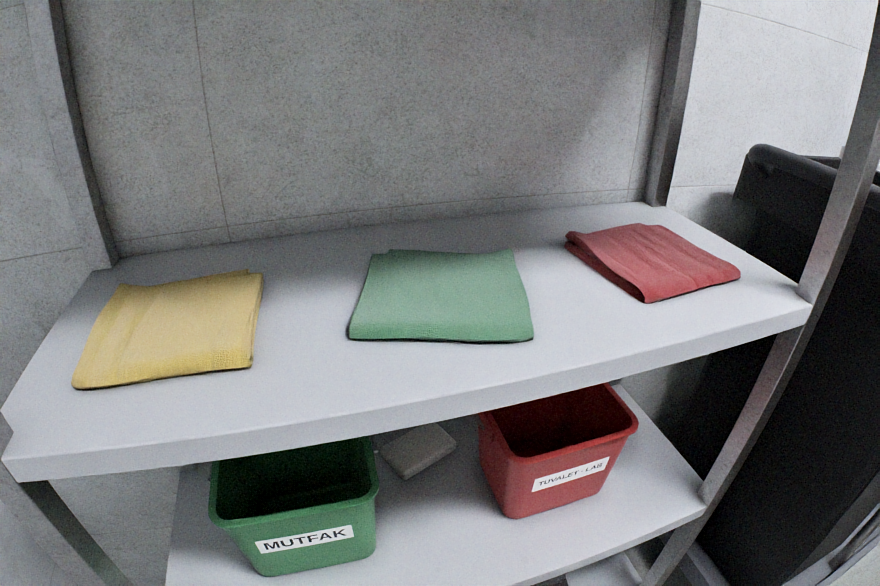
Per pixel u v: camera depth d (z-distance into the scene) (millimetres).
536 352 382
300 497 659
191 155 503
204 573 540
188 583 523
